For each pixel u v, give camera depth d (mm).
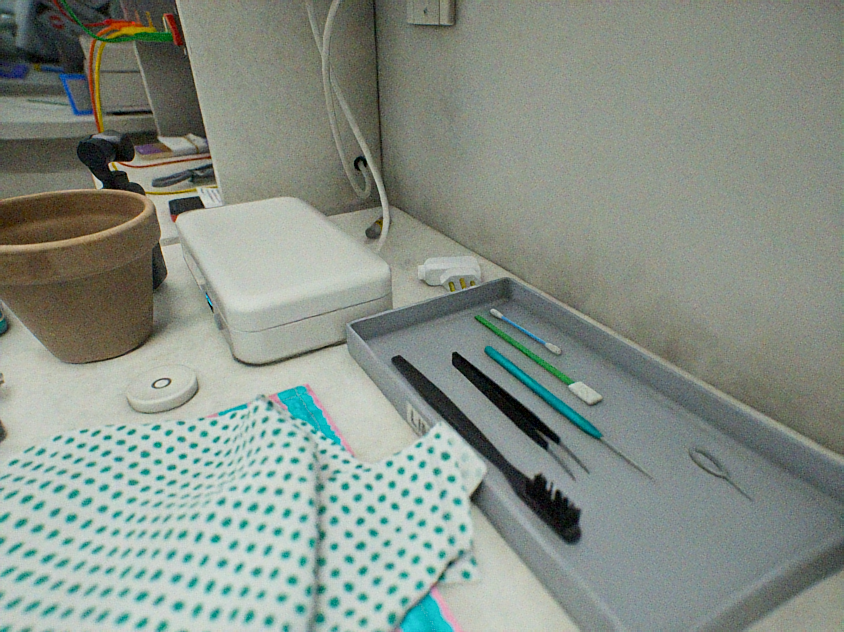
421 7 515
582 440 306
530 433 305
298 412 330
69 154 1026
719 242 327
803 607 232
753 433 292
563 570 215
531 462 291
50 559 242
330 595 224
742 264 319
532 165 449
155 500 266
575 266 435
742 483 279
